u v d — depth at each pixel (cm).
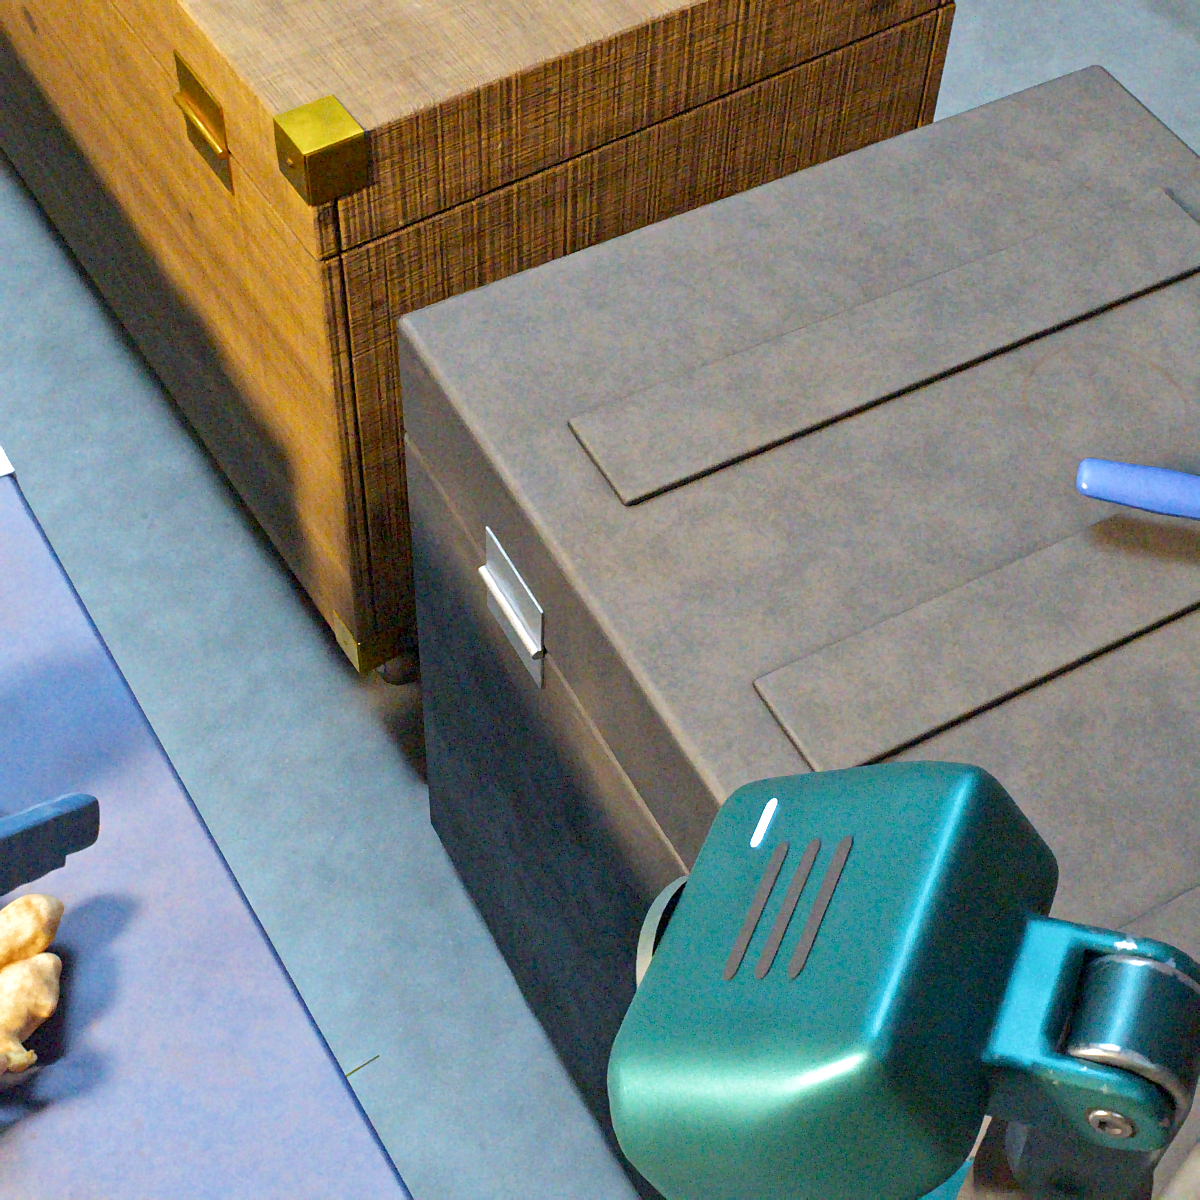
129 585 180.0
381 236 127.9
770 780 41.7
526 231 135.0
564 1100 150.9
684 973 38.4
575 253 121.2
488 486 112.6
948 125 129.4
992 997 36.3
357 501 144.7
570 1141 148.9
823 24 137.9
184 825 93.3
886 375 114.6
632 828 111.6
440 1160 147.8
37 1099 84.8
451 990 156.3
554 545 107.0
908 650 102.5
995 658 102.3
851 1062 34.2
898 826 37.6
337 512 146.1
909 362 115.2
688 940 39.1
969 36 233.1
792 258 121.2
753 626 103.9
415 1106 150.3
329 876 162.2
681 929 39.5
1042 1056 35.4
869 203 124.5
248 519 185.2
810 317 118.1
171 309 164.6
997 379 115.4
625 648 102.9
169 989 88.1
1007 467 111.2
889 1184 35.4
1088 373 115.9
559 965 138.9
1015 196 125.3
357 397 136.9
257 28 126.3
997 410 113.9
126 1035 86.7
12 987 84.9
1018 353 116.7
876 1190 35.5
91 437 190.9
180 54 132.5
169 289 162.3
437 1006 155.4
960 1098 35.1
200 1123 84.4
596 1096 143.3
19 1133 83.9
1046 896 38.1
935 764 38.5
